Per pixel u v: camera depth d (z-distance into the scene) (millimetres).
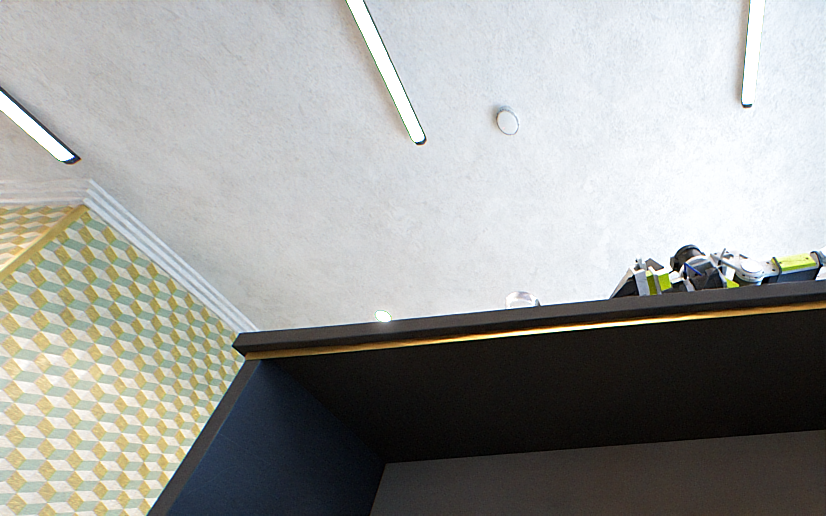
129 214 2577
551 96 2148
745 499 675
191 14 1941
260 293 2996
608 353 574
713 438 737
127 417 2529
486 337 530
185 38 1998
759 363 597
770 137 2322
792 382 631
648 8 1918
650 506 682
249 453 522
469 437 713
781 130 2298
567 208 2588
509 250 2791
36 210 2450
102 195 2487
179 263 2796
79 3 1932
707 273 869
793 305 515
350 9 1912
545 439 725
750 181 2498
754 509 665
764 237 2777
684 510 674
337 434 659
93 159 2372
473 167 2392
